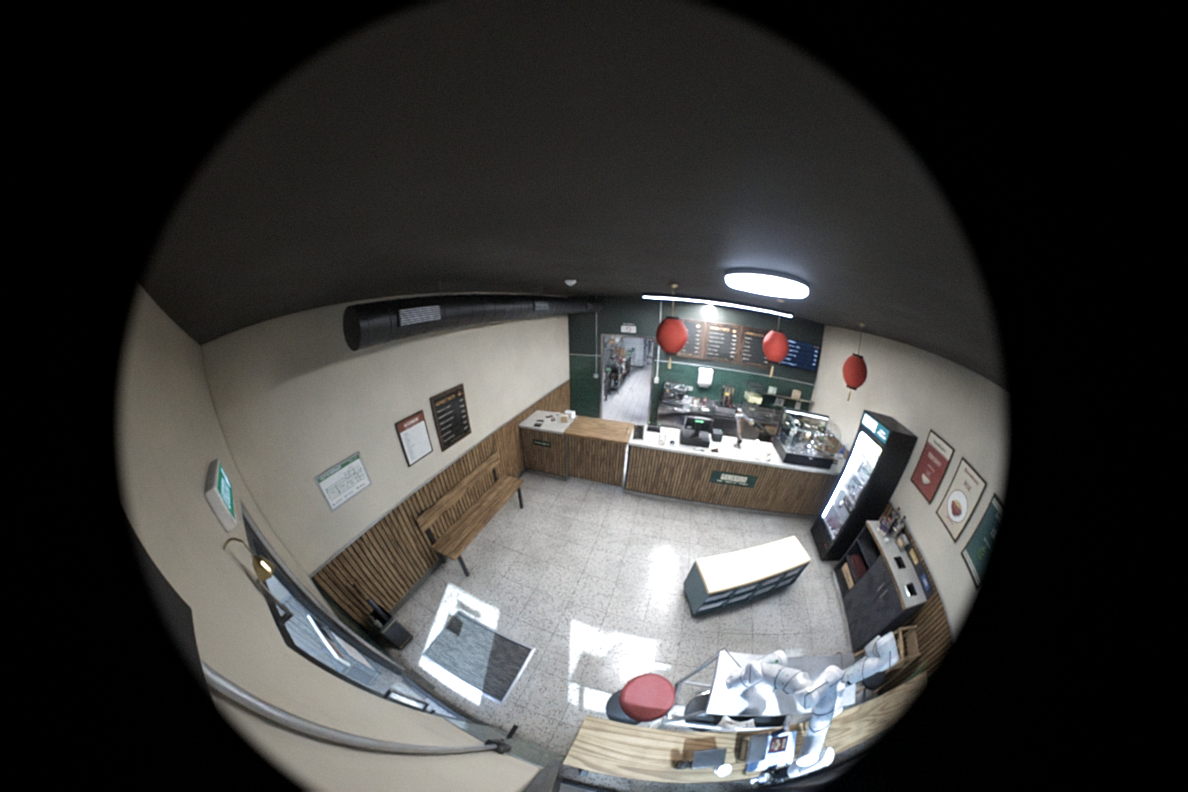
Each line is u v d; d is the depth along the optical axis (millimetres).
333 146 111
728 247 707
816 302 1308
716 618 1913
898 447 1222
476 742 504
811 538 2463
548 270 1603
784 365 3871
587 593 2421
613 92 127
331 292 937
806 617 1517
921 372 950
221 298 265
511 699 1369
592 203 497
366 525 1791
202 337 370
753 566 1894
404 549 2193
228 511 281
